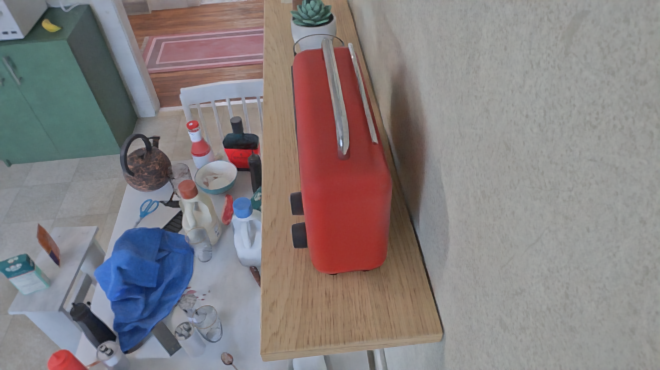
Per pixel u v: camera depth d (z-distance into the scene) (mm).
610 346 194
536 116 238
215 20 4358
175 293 1387
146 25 4344
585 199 202
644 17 157
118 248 1387
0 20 2332
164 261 1482
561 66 210
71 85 2595
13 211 2708
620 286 184
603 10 178
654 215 162
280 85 794
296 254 540
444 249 439
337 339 464
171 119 3282
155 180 1655
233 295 1388
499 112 283
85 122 2779
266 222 577
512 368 302
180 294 1382
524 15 240
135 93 3168
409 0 478
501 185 291
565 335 230
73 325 1792
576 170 206
